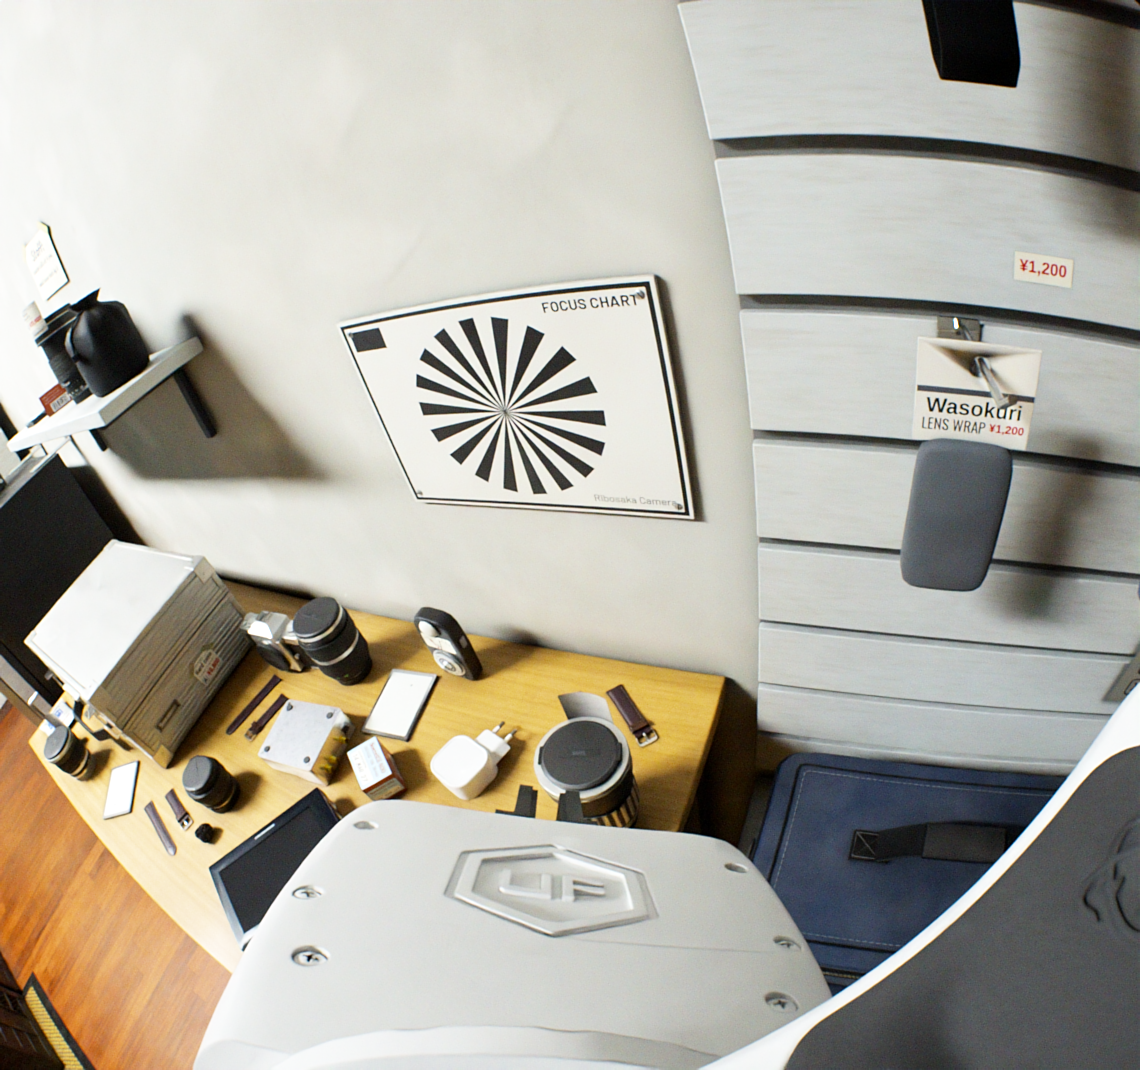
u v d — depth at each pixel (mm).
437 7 265
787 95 231
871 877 412
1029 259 229
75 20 287
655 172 315
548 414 479
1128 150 151
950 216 238
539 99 301
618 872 108
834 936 384
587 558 594
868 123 224
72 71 340
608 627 661
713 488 475
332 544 776
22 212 534
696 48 230
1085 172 180
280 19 286
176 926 1246
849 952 369
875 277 285
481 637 770
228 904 497
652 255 358
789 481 411
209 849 590
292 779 656
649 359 409
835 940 382
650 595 596
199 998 1063
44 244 561
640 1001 62
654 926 85
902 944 356
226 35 301
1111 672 376
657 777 563
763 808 728
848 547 438
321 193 402
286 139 371
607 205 343
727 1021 58
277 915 73
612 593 617
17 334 789
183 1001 1053
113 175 443
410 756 651
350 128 352
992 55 126
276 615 769
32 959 1116
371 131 350
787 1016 59
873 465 371
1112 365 237
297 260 461
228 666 820
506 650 742
